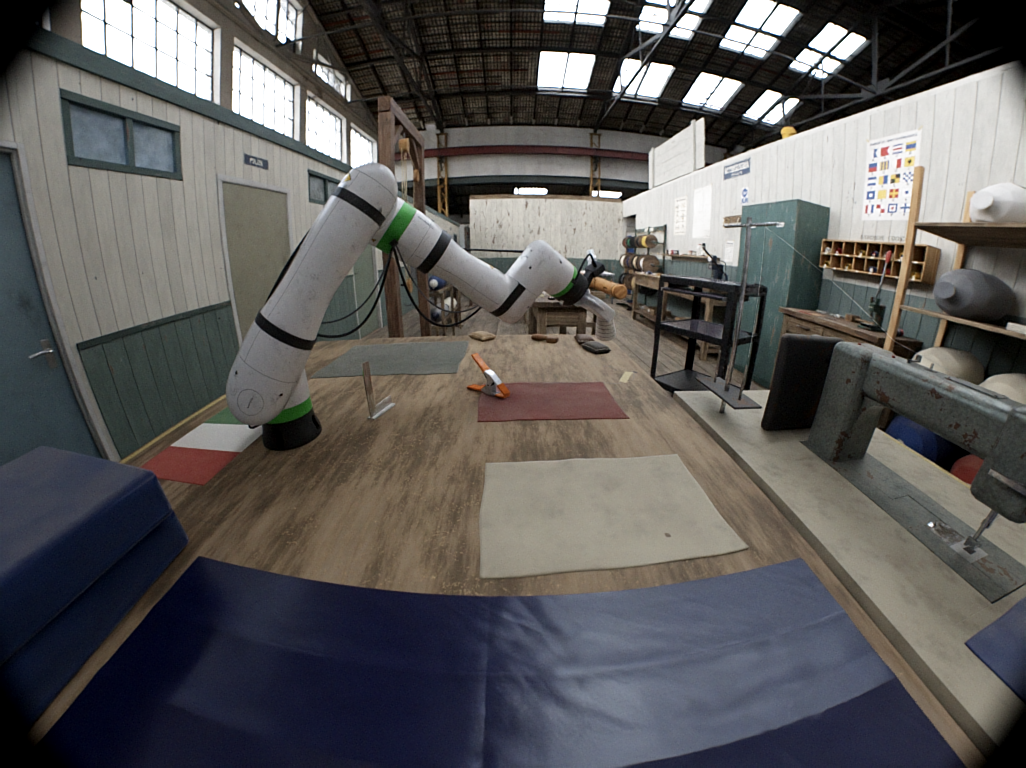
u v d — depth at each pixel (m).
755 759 0.186
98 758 0.135
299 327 0.517
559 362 1.301
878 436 0.699
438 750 0.222
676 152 5.357
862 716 0.188
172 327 1.712
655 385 1.077
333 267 0.515
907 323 1.748
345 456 0.699
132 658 0.229
